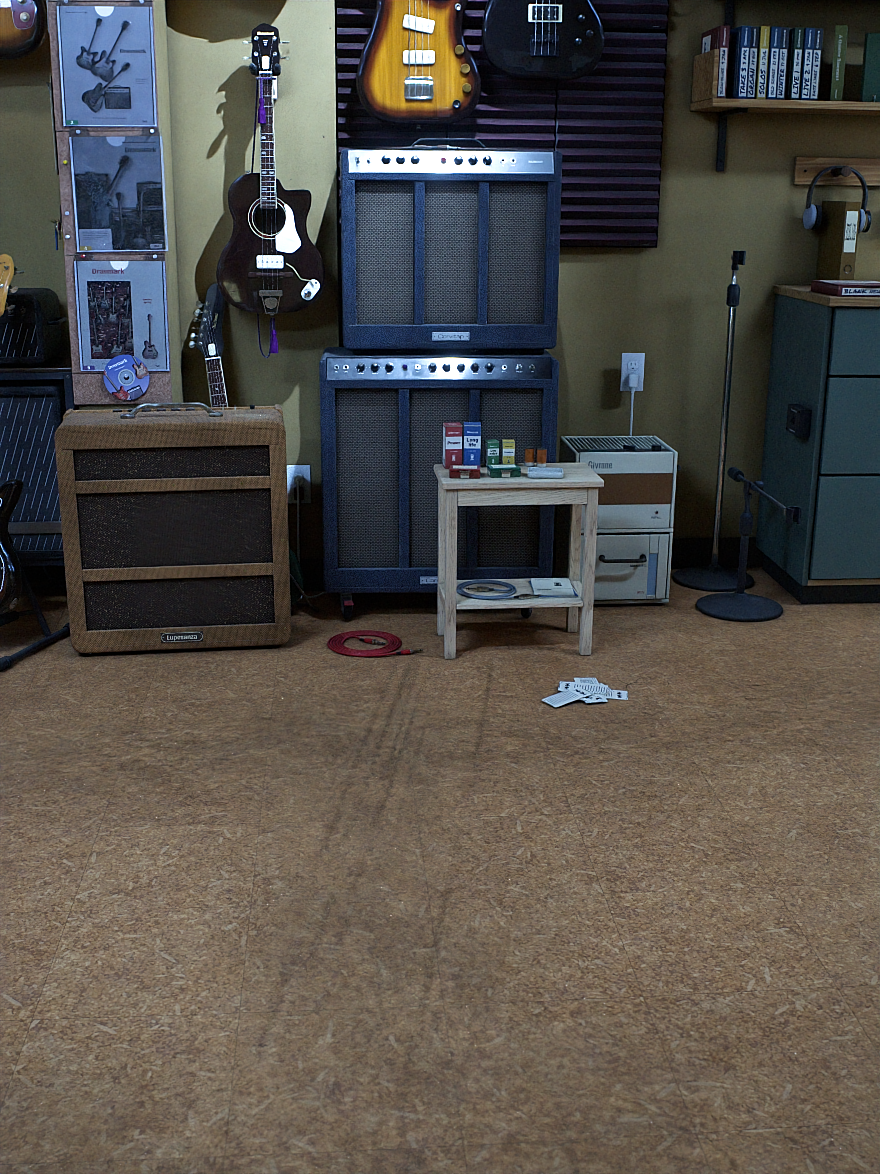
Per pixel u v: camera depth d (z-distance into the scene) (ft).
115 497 10.727
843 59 11.772
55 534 12.194
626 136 12.336
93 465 10.622
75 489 10.630
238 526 10.953
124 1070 5.880
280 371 12.284
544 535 11.841
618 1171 5.287
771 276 12.956
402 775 8.896
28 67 11.846
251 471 10.830
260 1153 5.376
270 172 11.272
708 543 13.739
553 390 11.442
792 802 8.526
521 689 10.436
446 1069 5.912
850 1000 6.422
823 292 11.869
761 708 10.077
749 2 12.157
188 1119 5.571
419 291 11.375
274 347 11.787
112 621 11.037
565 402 13.181
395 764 9.065
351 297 11.334
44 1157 5.332
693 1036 6.149
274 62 11.067
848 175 12.383
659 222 12.713
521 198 11.251
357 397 11.454
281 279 11.562
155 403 10.793
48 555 12.185
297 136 11.662
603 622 12.058
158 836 8.030
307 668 10.861
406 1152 5.391
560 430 13.265
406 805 8.463
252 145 11.655
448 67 11.678
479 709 10.031
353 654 11.137
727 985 6.549
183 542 10.924
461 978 6.604
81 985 6.511
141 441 10.586
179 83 11.449
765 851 7.890
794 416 12.212
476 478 10.749
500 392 11.494
